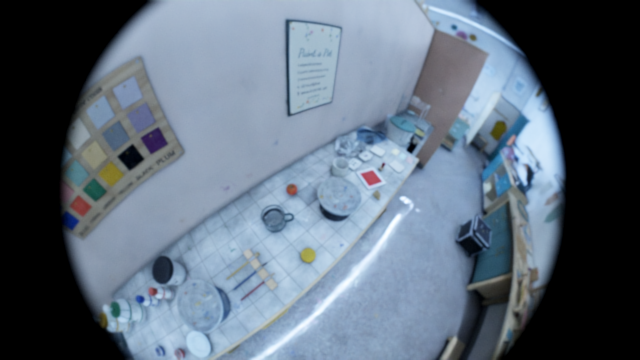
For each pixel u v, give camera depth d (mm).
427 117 1836
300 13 341
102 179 210
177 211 544
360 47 641
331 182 747
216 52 298
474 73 938
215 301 404
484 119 2401
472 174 2557
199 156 497
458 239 1564
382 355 890
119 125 199
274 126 682
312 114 803
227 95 430
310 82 625
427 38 988
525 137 1429
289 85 567
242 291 536
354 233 729
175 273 456
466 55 869
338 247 685
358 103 1039
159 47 170
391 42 746
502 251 936
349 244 695
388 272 1410
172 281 436
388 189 905
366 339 1009
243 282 548
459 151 3074
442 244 1589
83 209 160
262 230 709
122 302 259
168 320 379
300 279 592
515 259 668
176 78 269
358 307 1205
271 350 920
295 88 598
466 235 1428
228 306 479
